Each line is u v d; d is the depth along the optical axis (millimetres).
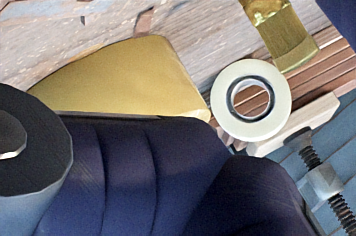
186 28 526
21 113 111
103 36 466
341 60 703
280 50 458
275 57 458
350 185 2625
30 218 104
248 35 609
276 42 456
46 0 381
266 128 643
